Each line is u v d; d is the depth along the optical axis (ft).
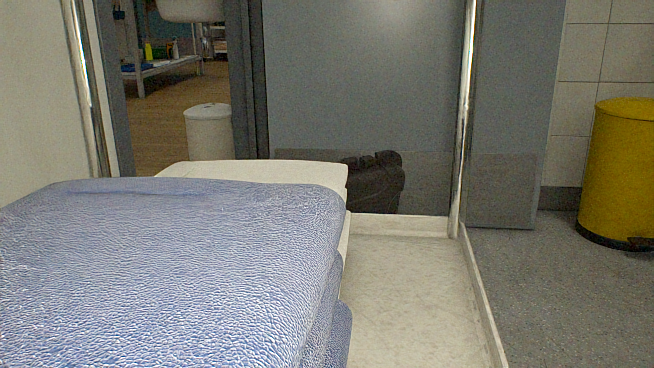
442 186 5.918
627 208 5.336
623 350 3.931
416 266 1.838
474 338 1.444
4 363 0.542
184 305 0.652
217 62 22.870
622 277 4.958
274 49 5.617
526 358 3.864
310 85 5.706
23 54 2.034
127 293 0.677
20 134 2.033
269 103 5.837
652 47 5.756
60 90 2.273
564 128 6.189
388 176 3.550
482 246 5.622
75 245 0.818
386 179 3.556
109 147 2.692
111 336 0.589
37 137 2.133
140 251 0.795
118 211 0.969
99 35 2.547
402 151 5.833
